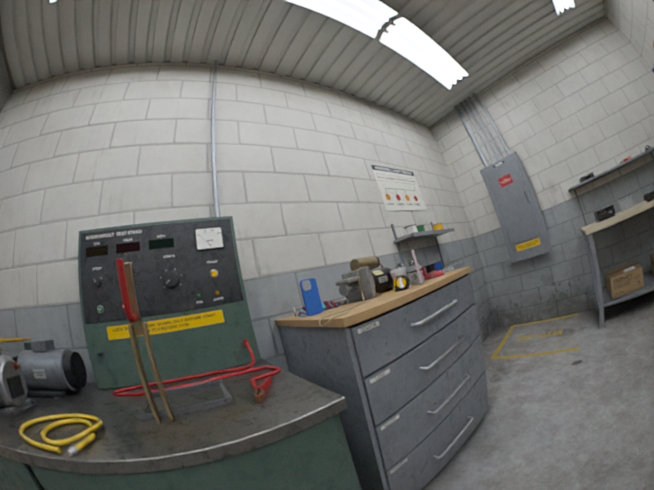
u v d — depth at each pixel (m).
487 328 2.316
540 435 0.585
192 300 0.824
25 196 0.502
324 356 0.778
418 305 0.852
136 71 1.002
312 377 0.881
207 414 0.403
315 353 0.831
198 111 1.210
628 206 0.889
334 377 0.738
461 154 2.638
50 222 0.608
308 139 1.612
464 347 0.963
